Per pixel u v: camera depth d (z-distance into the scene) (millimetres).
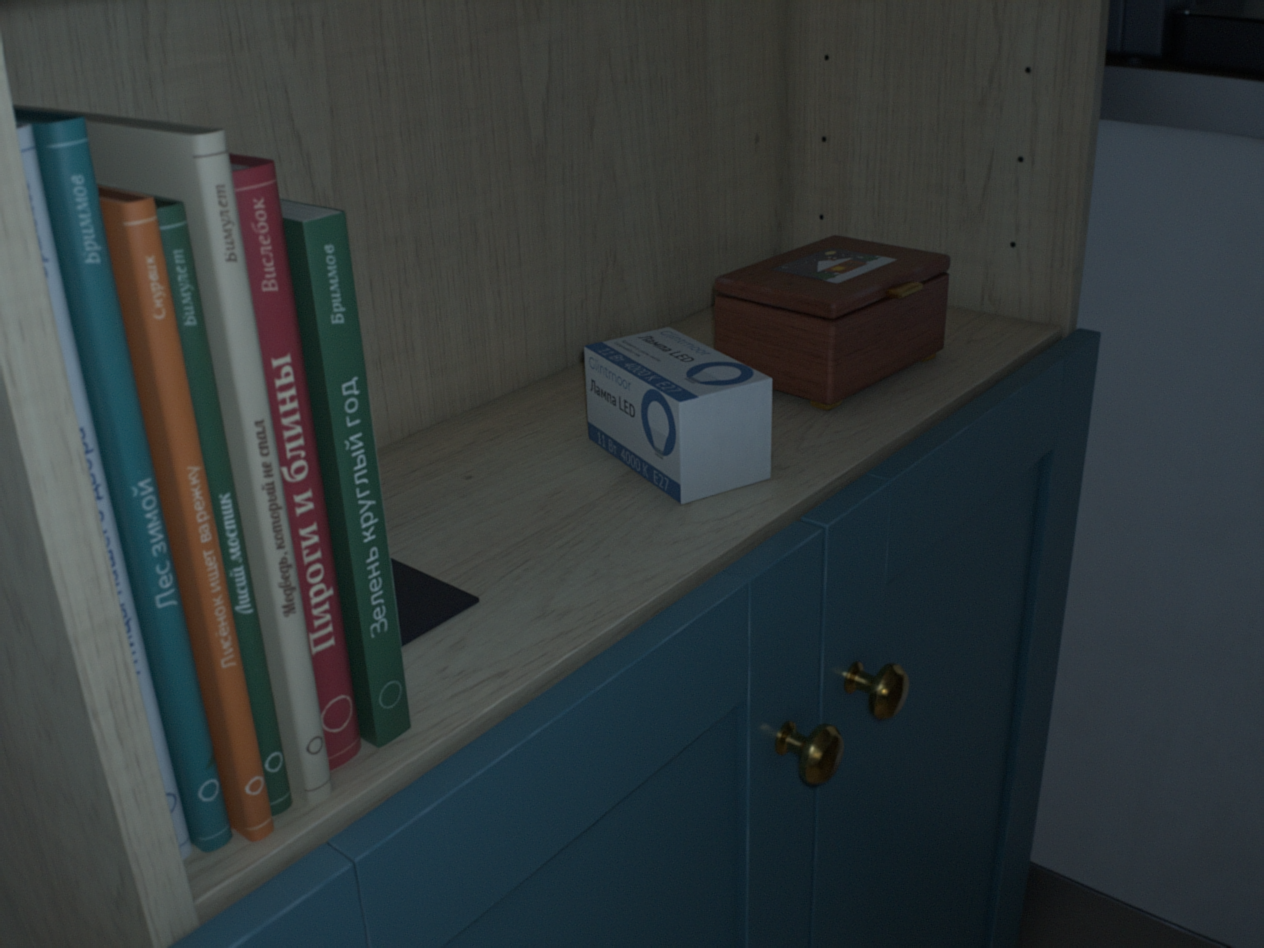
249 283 396
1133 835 1139
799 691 691
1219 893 1095
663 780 617
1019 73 891
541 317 867
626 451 735
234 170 395
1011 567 929
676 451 679
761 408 693
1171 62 945
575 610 592
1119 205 956
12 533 365
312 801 473
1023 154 910
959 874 1017
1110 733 1120
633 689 562
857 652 737
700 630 595
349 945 458
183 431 389
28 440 337
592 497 703
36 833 467
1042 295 938
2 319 323
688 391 676
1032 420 866
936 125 948
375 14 700
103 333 370
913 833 909
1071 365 899
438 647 568
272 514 424
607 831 589
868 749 786
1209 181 904
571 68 830
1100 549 1066
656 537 656
